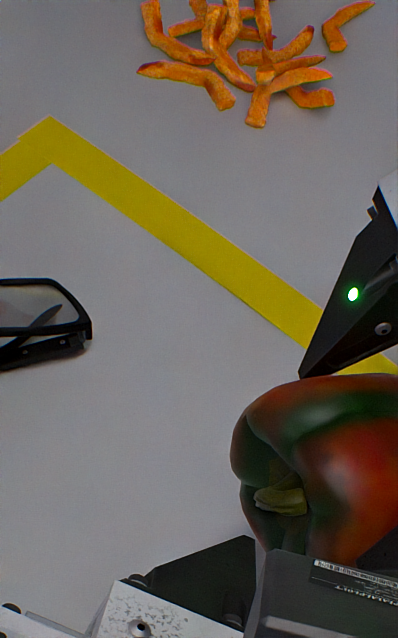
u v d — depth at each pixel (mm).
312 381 407
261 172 674
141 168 666
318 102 682
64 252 635
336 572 231
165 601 306
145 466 585
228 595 330
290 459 397
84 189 655
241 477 424
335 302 412
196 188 663
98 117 680
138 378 605
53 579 555
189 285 633
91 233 642
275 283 640
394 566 365
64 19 717
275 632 209
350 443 381
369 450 381
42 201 648
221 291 634
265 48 700
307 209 665
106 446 587
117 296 626
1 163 658
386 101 712
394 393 408
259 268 643
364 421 391
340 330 407
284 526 416
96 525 569
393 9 755
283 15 739
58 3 723
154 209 653
